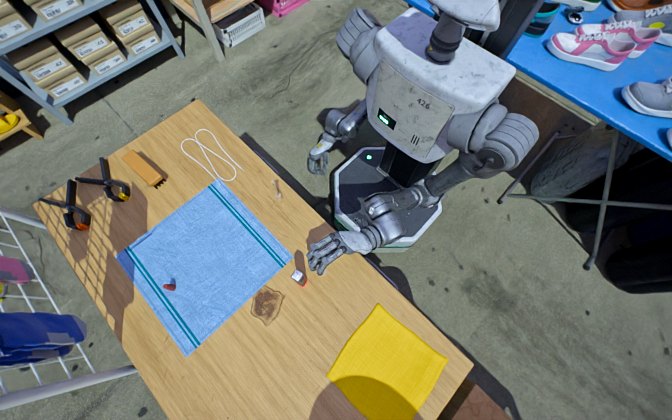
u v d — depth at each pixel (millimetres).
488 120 596
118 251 777
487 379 1293
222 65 2032
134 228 804
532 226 1586
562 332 1375
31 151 1731
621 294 1448
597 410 1253
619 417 1244
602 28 1043
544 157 1765
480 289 1448
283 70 2021
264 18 2235
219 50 1969
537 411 1248
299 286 748
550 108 1919
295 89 1953
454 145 669
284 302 732
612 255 1487
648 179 1184
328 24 2218
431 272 1479
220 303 728
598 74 1035
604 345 1355
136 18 1721
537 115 1894
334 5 2308
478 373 1302
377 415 640
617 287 1462
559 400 1265
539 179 1581
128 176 868
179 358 679
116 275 752
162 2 2069
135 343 690
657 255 1245
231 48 2100
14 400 445
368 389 659
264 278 754
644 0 1116
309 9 2285
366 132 1820
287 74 2006
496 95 622
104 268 759
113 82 1955
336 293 742
